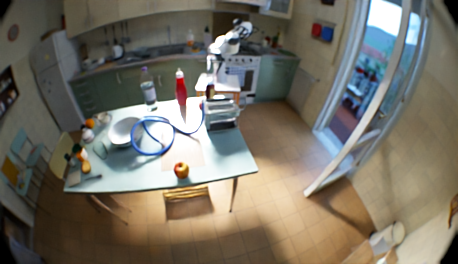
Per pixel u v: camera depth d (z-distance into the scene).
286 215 1.264
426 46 0.342
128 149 0.766
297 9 1.867
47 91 1.157
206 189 1.301
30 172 0.664
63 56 1.123
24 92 0.738
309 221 1.201
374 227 0.998
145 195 1.312
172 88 1.980
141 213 1.169
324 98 1.867
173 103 1.114
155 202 1.277
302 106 2.276
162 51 1.964
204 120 0.917
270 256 0.977
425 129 0.547
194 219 1.208
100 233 0.907
